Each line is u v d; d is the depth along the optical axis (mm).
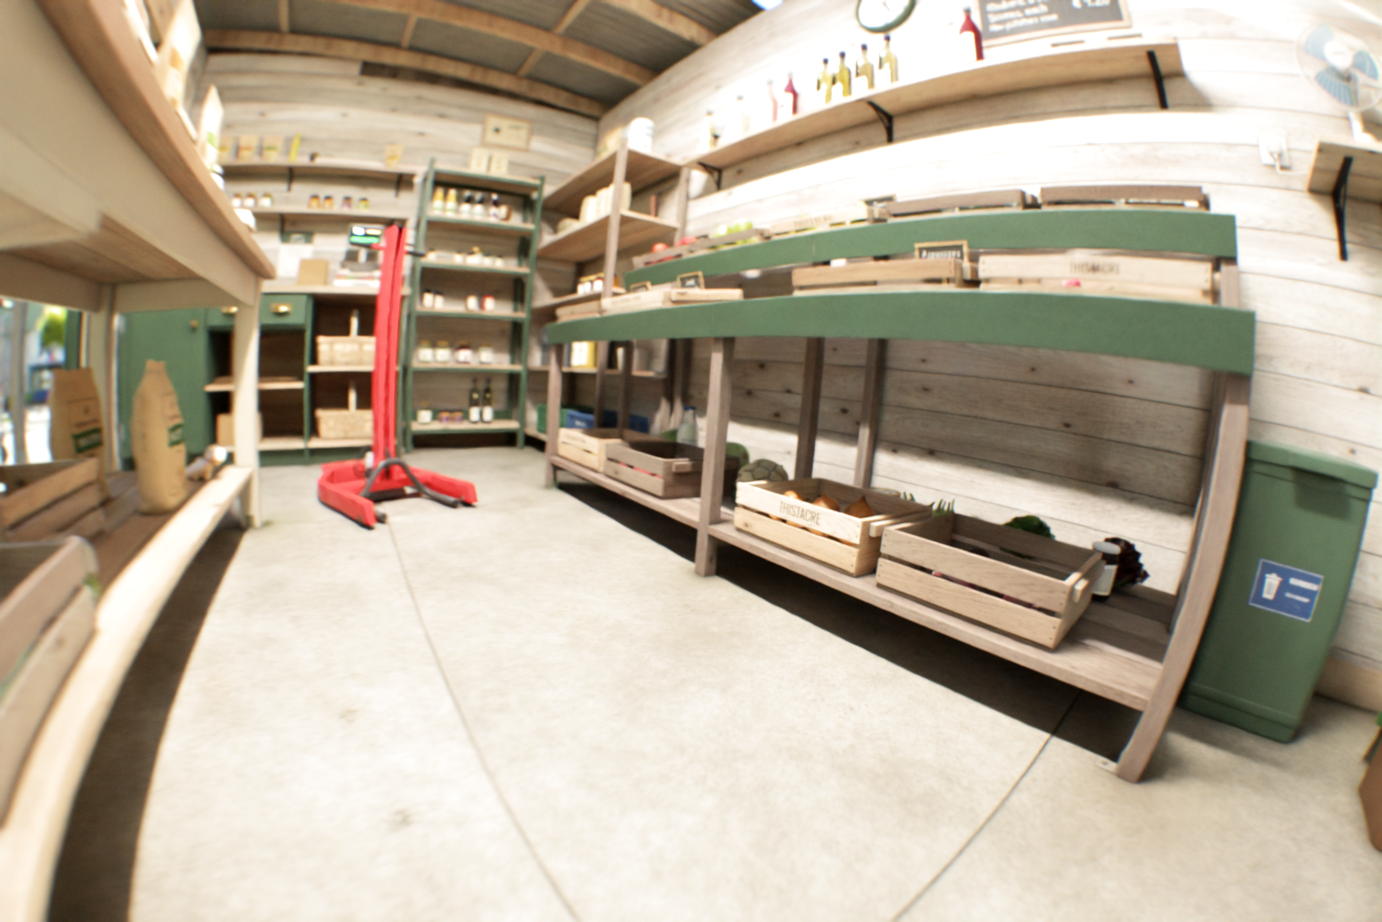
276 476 1915
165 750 400
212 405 1889
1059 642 738
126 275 791
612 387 3146
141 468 690
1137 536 1055
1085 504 1174
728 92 2170
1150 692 554
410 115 2480
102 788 277
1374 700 434
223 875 284
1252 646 584
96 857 190
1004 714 764
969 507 1462
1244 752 514
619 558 1445
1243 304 771
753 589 1303
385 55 2208
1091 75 921
